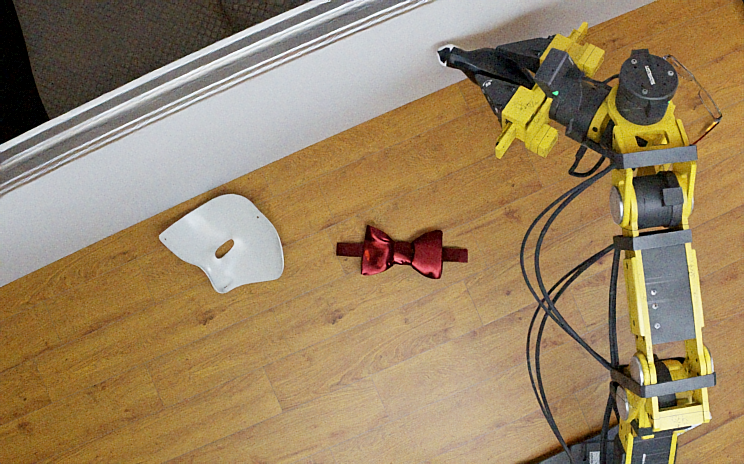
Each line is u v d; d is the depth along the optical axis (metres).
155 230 1.290
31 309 1.282
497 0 0.949
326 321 1.281
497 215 1.292
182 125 0.901
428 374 1.276
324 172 1.296
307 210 1.292
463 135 1.299
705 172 1.296
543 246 1.288
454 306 1.283
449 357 1.278
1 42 2.117
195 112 0.877
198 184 1.220
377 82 1.092
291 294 1.284
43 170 0.736
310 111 1.090
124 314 1.282
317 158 1.297
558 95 0.895
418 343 1.279
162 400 1.273
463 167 1.296
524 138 0.955
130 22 1.470
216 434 1.270
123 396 1.274
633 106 0.855
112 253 1.288
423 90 1.259
